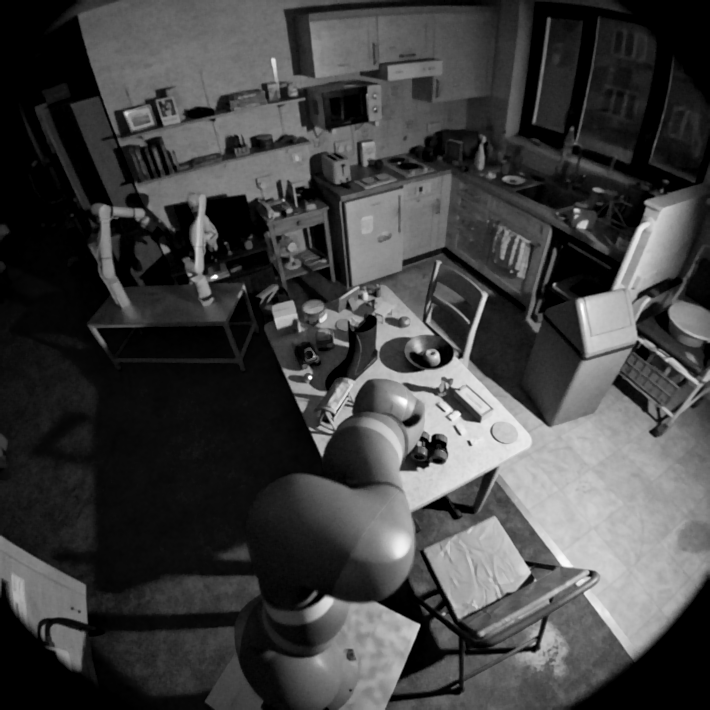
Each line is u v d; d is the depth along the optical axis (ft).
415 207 10.504
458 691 4.400
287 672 1.957
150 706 4.326
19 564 3.665
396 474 1.883
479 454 4.456
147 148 8.151
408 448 2.325
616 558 5.395
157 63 7.525
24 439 8.007
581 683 4.184
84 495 6.932
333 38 7.828
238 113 8.898
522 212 8.447
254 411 8.213
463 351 6.861
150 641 5.055
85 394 8.947
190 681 4.653
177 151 8.837
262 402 8.380
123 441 7.850
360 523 1.472
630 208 6.892
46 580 4.024
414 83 10.042
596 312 5.859
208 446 7.638
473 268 11.215
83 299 12.179
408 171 10.184
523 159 10.077
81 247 15.259
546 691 4.217
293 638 1.662
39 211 18.322
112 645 4.974
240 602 5.477
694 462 6.346
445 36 8.723
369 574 1.385
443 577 4.260
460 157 10.053
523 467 6.757
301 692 1.919
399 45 8.464
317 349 6.005
